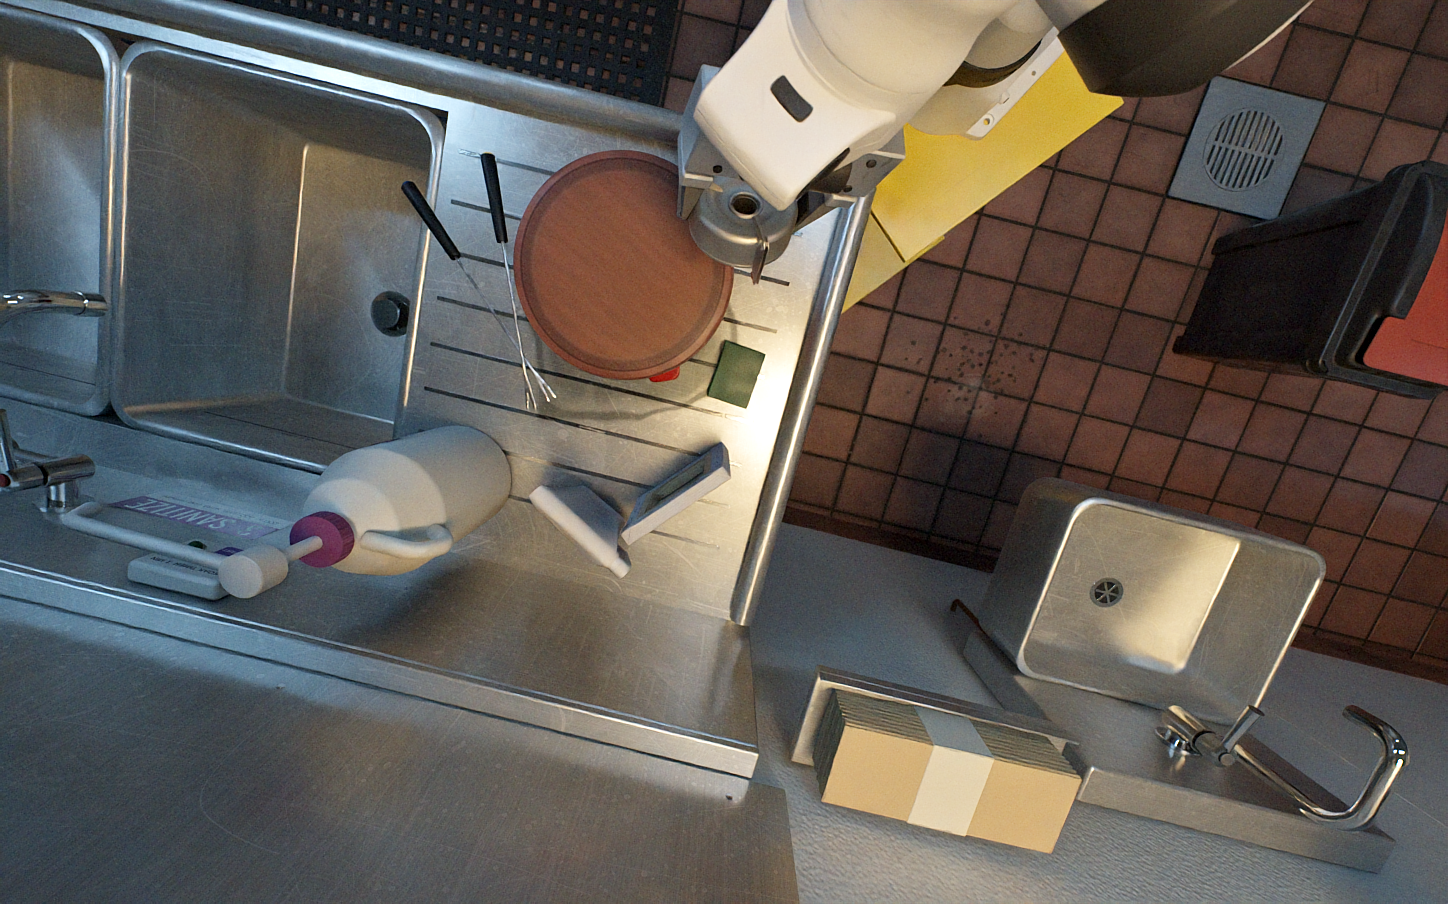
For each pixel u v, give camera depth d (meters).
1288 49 1.397
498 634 0.651
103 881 0.348
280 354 1.072
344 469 0.565
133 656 0.528
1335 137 1.428
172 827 0.389
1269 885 0.599
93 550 0.622
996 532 1.668
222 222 0.891
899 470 1.646
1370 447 1.570
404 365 0.773
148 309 0.812
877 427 1.624
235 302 0.949
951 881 0.505
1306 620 1.674
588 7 1.444
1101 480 1.624
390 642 0.590
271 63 0.707
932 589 1.286
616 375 0.555
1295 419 1.565
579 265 0.536
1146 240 1.497
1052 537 0.808
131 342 0.801
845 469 1.654
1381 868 0.650
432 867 0.404
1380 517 1.606
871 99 0.245
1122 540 0.908
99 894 0.341
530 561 0.820
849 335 1.579
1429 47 1.382
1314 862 0.655
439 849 0.418
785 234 0.396
